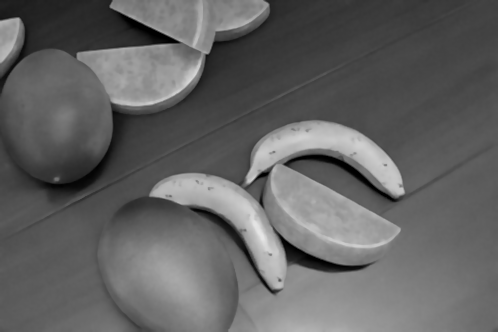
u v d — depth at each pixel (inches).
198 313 19.47
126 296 19.68
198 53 25.86
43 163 21.99
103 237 20.70
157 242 19.85
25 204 24.48
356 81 26.68
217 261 20.46
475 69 27.02
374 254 22.39
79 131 21.98
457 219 24.42
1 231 24.04
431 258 23.82
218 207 23.09
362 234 22.36
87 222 24.24
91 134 22.31
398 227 23.31
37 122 21.70
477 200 24.72
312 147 24.27
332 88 26.54
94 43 27.30
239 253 23.86
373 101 26.33
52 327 22.68
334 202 23.29
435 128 25.90
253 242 22.68
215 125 25.84
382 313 23.03
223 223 24.29
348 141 24.04
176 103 26.02
